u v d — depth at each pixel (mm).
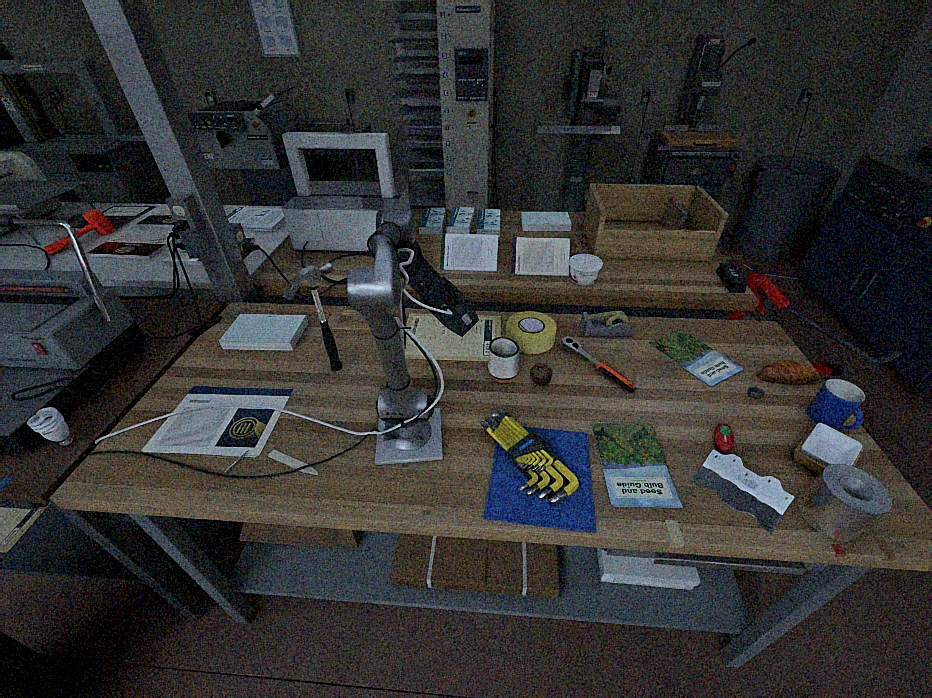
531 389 1138
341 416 1071
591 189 1783
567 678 1380
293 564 1474
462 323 999
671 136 3091
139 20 1035
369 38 3278
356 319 1358
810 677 1375
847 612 1519
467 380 1167
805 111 3357
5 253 1794
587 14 3084
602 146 3633
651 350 1257
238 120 3070
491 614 1526
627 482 911
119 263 1714
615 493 892
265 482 926
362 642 1464
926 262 2216
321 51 3356
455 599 1382
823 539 816
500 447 987
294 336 1286
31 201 1846
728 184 3748
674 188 1800
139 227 1988
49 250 1758
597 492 899
